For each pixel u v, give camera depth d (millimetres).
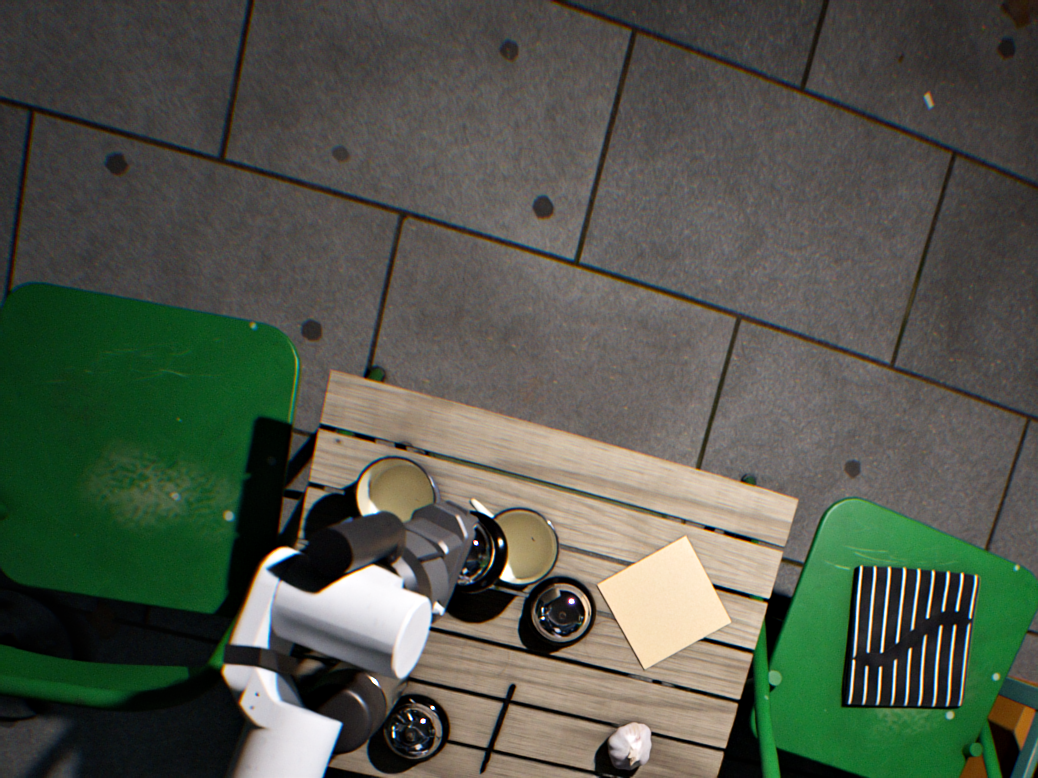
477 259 1490
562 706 1125
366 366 1514
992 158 1558
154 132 1362
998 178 1570
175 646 1596
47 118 1333
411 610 637
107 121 1348
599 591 1092
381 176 1432
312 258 1452
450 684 1097
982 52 1504
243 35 1343
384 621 631
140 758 1642
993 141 1550
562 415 1584
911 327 1625
